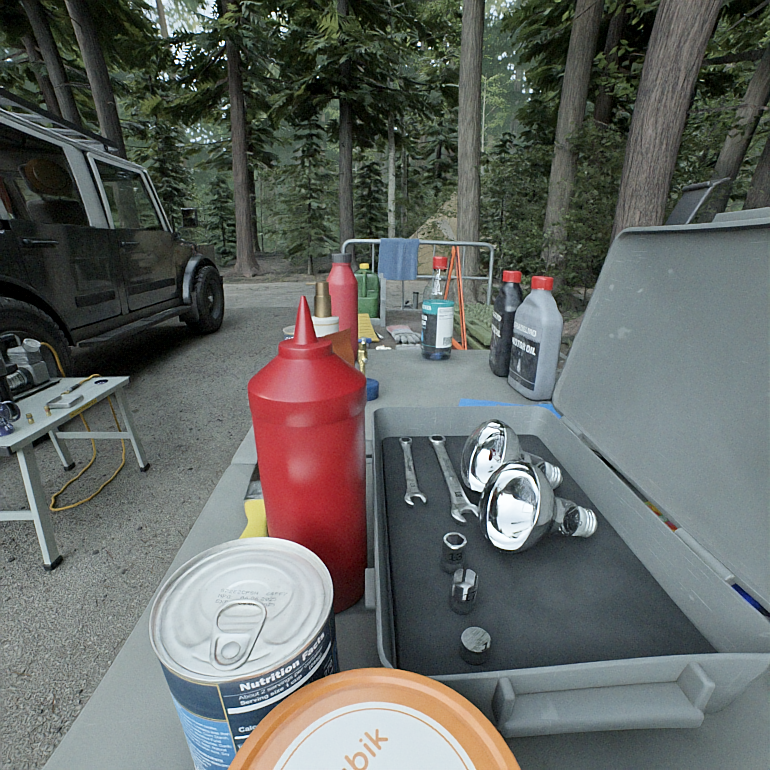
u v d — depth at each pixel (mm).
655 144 3504
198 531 391
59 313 2256
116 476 1793
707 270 337
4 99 2220
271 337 4531
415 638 255
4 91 2194
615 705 198
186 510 1584
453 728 150
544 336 695
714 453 294
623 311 445
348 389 250
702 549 272
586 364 498
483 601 284
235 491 460
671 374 355
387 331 1921
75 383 1613
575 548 335
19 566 1258
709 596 257
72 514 1513
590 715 194
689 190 386
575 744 218
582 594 287
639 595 284
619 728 195
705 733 226
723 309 313
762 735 228
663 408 356
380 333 1877
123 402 1674
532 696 203
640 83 3538
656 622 261
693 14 3177
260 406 244
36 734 833
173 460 1955
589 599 282
